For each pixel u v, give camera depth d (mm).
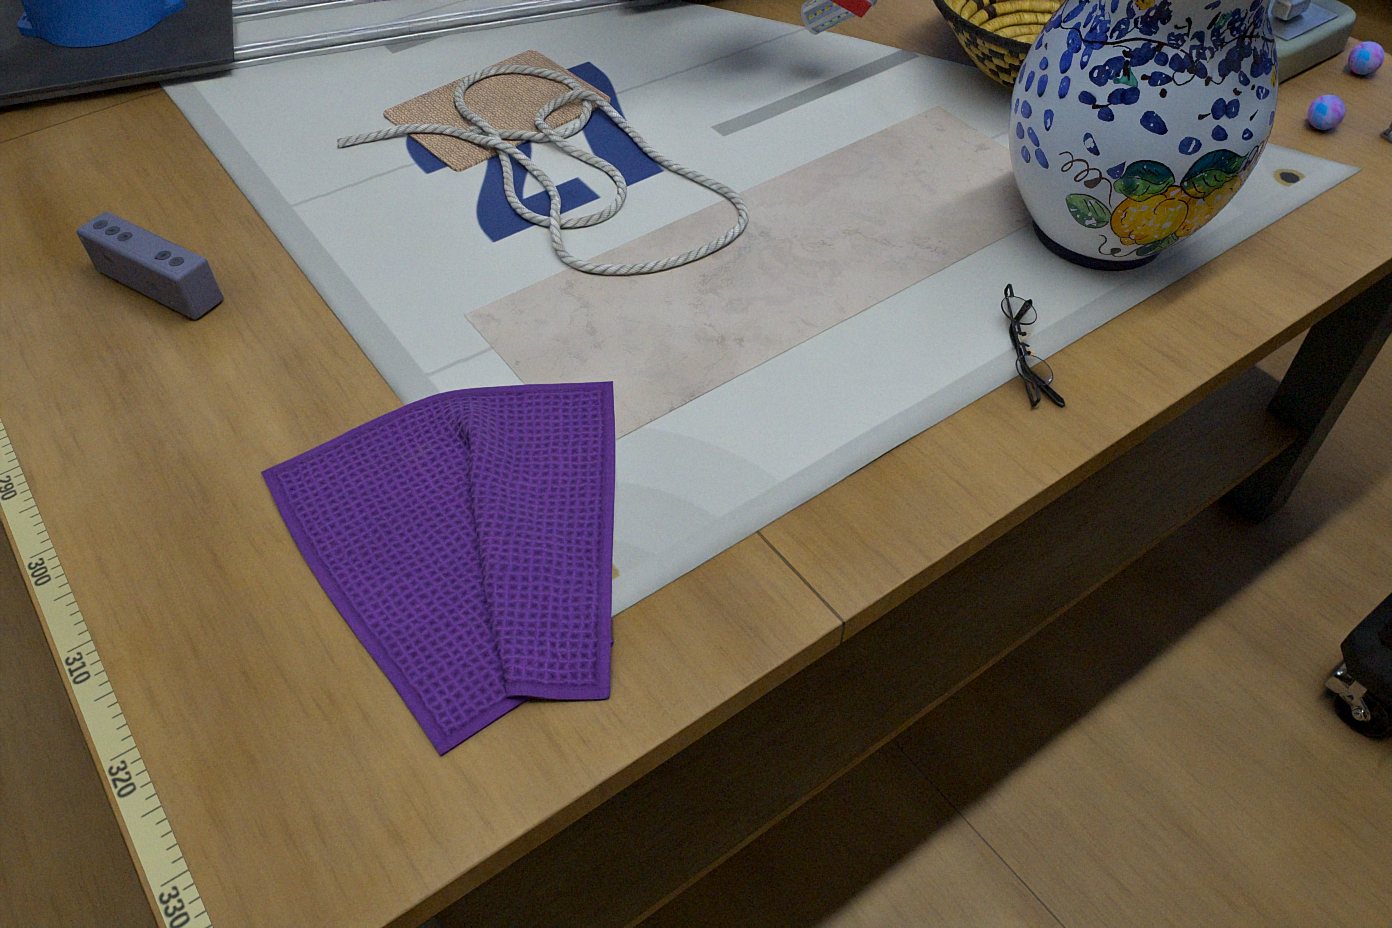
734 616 768
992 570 1319
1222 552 1569
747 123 1178
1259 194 1091
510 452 860
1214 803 1323
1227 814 1314
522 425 884
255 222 1068
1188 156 866
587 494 837
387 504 832
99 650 752
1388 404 1762
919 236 1047
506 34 1307
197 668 742
